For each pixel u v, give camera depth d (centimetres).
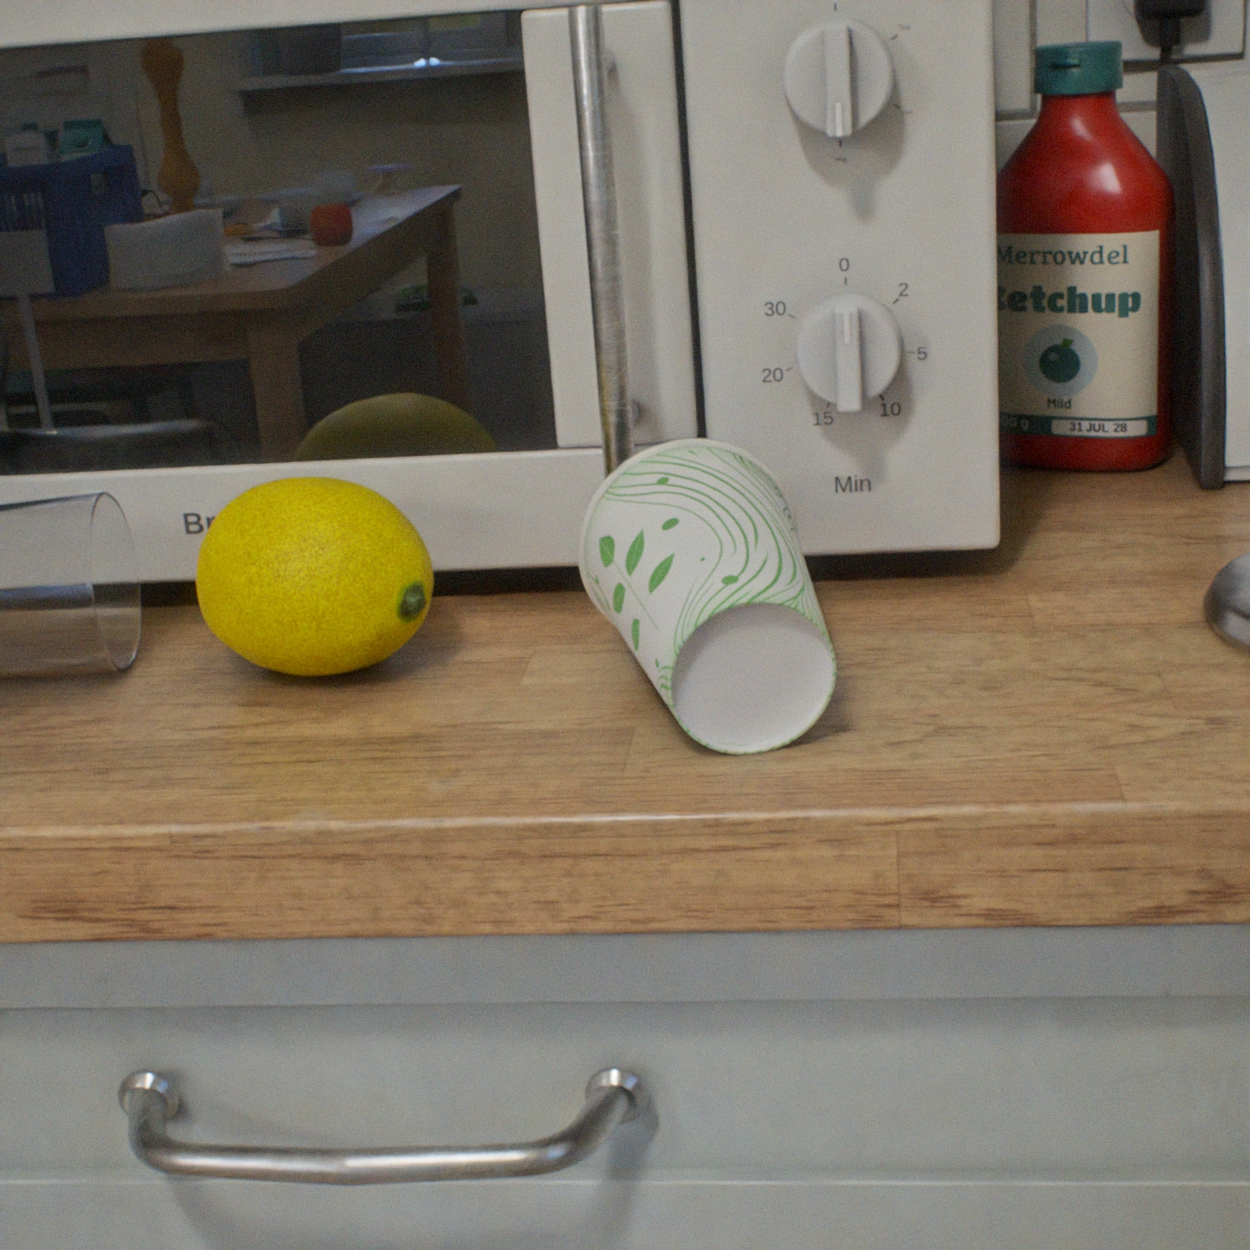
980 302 71.8
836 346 69.6
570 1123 61.8
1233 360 84.8
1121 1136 63.2
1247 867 55.7
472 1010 64.4
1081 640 68.7
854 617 72.9
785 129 70.5
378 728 65.6
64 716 69.0
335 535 67.1
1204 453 85.3
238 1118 66.7
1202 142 87.7
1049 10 107.7
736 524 63.1
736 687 60.6
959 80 69.3
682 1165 65.4
